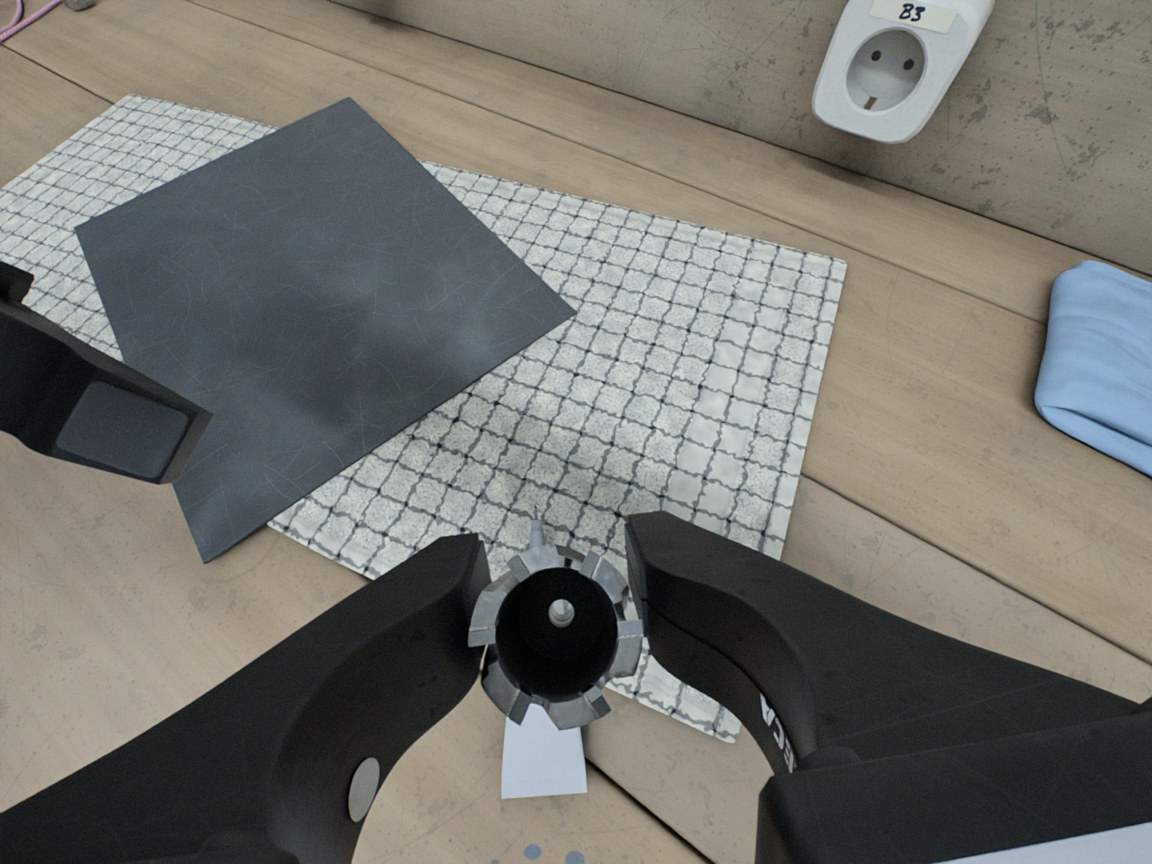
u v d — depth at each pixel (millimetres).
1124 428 216
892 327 271
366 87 414
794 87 310
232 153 369
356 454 245
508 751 179
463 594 76
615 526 224
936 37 222
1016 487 226
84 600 225
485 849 176
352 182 344
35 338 97
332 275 303
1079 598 203
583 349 270
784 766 58
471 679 79
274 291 300
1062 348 239
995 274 285
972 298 278
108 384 92
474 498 233
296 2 499
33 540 241
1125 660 192
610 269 296
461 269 299
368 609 69
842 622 55
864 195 321
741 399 250
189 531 238
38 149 402
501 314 281
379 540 227
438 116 388
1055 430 238
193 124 396
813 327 268
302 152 364
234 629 216
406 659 67
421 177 342
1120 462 229
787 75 307
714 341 268
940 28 218
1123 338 234
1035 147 262
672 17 319
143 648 214
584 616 110
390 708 66
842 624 55
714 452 238
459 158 361
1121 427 217
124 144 389
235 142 380
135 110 413
